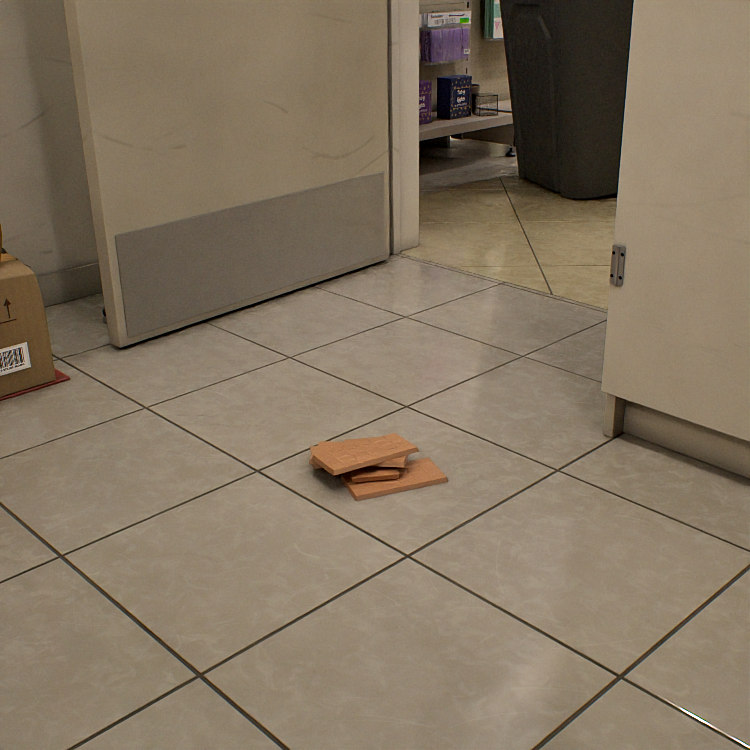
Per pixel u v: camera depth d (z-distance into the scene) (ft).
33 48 6.769
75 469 4.976
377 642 3.676
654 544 4.256
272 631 3.748
